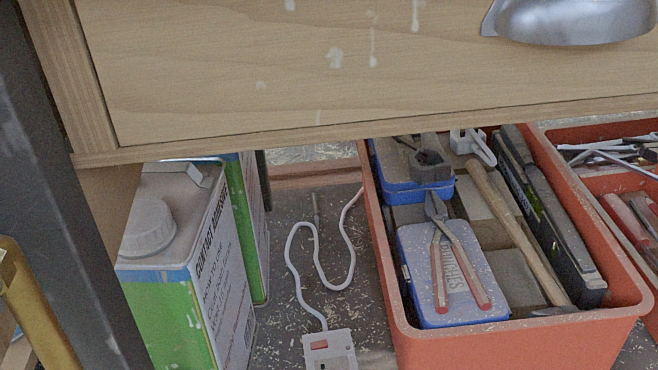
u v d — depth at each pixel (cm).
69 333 36.1
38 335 28.3
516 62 32.4
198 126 33.0
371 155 80.8
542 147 80.9
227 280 64.7
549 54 32.3
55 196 30.4
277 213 100.0
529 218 78.2
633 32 29.2
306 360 70.9
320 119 33.4
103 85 30.9
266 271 86.2
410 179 75.3
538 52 32.1
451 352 59.0
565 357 61.5
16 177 29.0
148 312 55.4
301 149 160.1
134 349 40.5
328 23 30.1
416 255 65.9
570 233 68.5
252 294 81.4
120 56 30.1
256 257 77.8
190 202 58.7
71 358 30.4
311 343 72.9
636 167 87.6
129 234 51.3
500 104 33.9
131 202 47.2
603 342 60.3
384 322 79.3
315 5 29.4
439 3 30.0
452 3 30.0
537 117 35.1
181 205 58.4
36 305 27.5
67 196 31.9
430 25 30.6
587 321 56.3
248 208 73.0
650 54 32.8
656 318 71.8
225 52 30.5
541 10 28.7
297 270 88.6
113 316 37.1
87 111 31.7
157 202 54.9
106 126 32.4
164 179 62.3
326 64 31.4
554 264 71.5
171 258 52.2
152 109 32.1
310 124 33.6
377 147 81.8
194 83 31.4
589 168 94.2
